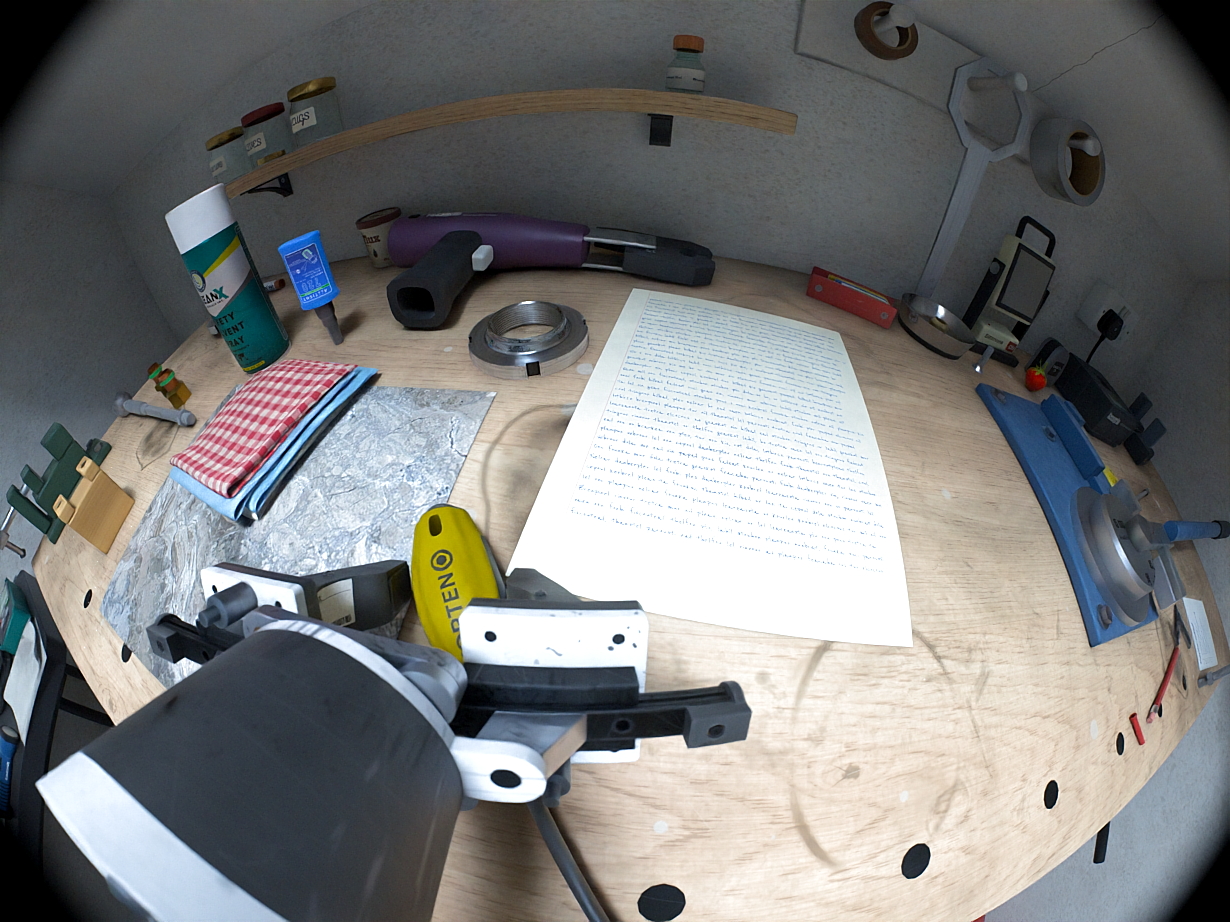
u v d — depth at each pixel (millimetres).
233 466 173
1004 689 125
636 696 74
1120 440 262
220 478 159
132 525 153
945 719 122
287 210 371
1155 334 242
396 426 225
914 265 376
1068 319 333
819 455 225
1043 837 60
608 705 74
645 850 100
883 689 137
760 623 160
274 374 238
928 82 185
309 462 204
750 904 82
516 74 268
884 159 285
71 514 95
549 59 255
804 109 267
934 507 203
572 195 388
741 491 205
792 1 170
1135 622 109
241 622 68
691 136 318
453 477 203
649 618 162
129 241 308
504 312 282
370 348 285
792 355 293
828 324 338
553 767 61
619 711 72
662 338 295
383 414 232
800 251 405
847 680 142
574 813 109
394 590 131
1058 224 239
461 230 323
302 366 247
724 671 147
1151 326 239
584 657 81
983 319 342
